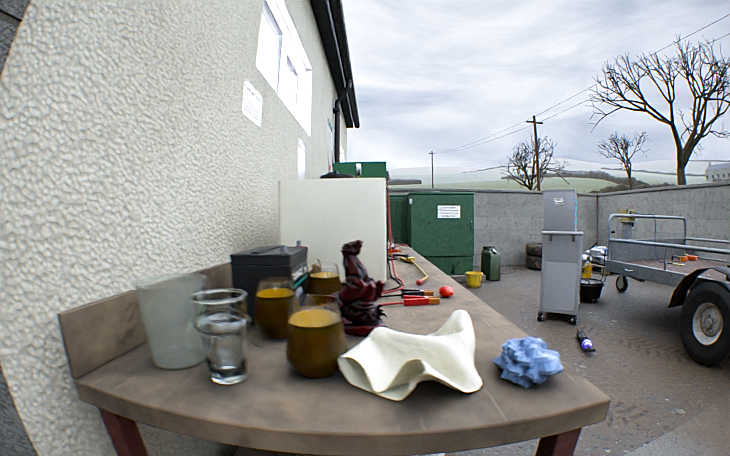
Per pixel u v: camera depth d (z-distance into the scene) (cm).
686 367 109.7
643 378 115.6
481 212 529.9
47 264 29.8
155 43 50.7
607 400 27.4
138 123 50.7
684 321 125.3
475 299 79.6
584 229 530.7
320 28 241.7
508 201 528.6
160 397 29.8
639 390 106.6
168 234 64.2
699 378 94.3
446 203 397.1
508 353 37.0
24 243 25.3
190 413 27.9
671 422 75.1
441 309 71.8
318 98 260.8
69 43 27.3
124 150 47.5
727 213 222.9
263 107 126.4
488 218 530.5
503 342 49.3
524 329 215.0
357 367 40.3
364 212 94.0
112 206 45.4
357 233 94.4
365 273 56.8
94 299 40.0
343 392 35.6
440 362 38.2
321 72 270.5
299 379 38.6
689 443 57.9
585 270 339.8
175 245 67.1
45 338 27.6
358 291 55.7
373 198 93.8
